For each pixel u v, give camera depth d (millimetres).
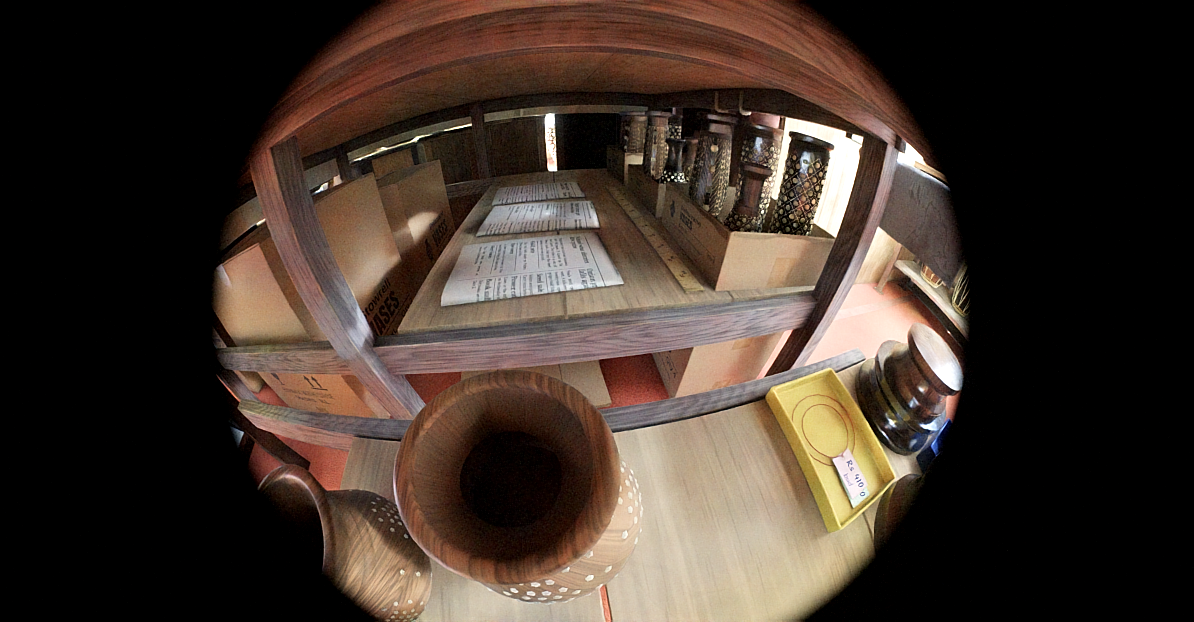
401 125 858
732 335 396
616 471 73
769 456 199
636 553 149
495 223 600
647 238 528
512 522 93
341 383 422
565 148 1158
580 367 684
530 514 96
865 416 204
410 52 112
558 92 912
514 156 1154
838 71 80
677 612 108
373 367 310
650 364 707
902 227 242
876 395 202
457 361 350
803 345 425
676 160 594
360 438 206
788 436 206
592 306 372
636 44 136
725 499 175
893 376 184
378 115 514
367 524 91
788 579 106
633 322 352
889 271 878
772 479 181
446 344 328
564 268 439
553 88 774
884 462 146
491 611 107
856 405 203
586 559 84
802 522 143
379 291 577
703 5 68
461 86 477
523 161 1177
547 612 112
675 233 529
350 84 110
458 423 92
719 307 374
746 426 226
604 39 133
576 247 496
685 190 551
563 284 405
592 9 74
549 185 871
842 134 539
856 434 190
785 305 375
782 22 67
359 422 224
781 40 75
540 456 118
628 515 106
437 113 871
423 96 473
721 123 375
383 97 338
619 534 97
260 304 270
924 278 726
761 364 578
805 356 444
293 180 155
